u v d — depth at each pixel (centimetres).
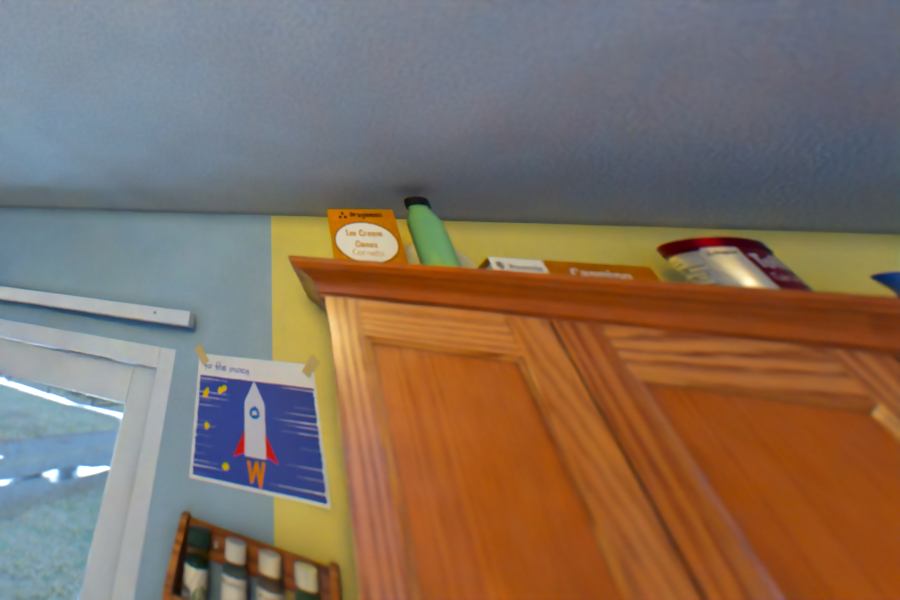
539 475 41.7
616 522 37.5
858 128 49.7
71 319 99.9
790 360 42.5
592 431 42.6
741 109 50.2
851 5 37.6
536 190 74.6
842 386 40.1
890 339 41.6
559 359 48.0
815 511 35.4
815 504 35.6
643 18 42.2
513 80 52.5
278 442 68.8
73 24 57.6
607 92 51.6
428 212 75.3
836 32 40.0
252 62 58.0
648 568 35.1
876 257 65.6
